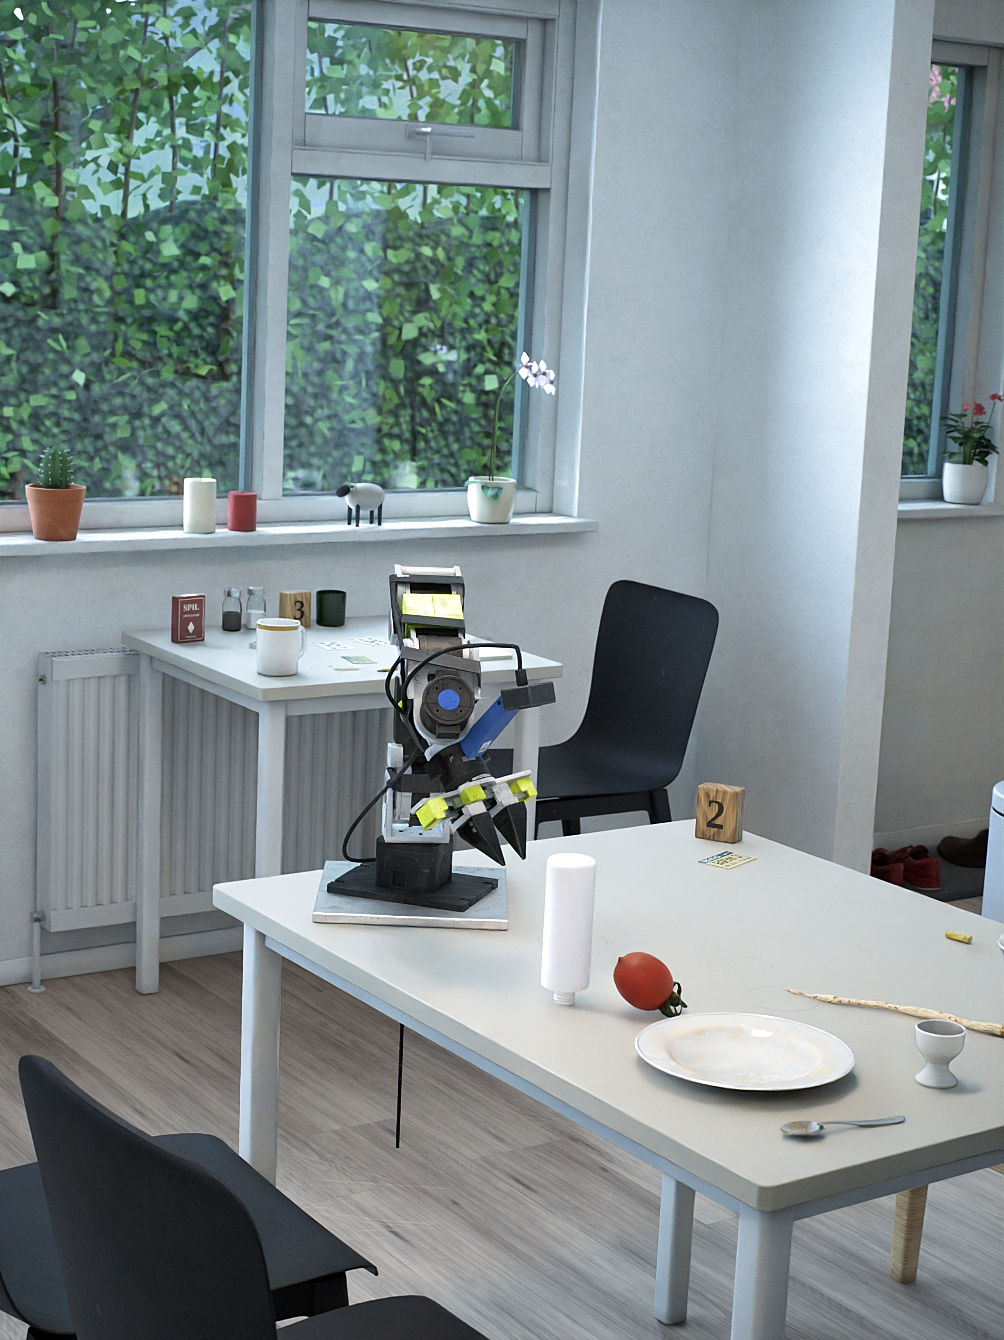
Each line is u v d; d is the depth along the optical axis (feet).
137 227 26.164
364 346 28.423
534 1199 12.337
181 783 15.523
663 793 15.704
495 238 29.040
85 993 15.304
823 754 17.201
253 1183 8.833
